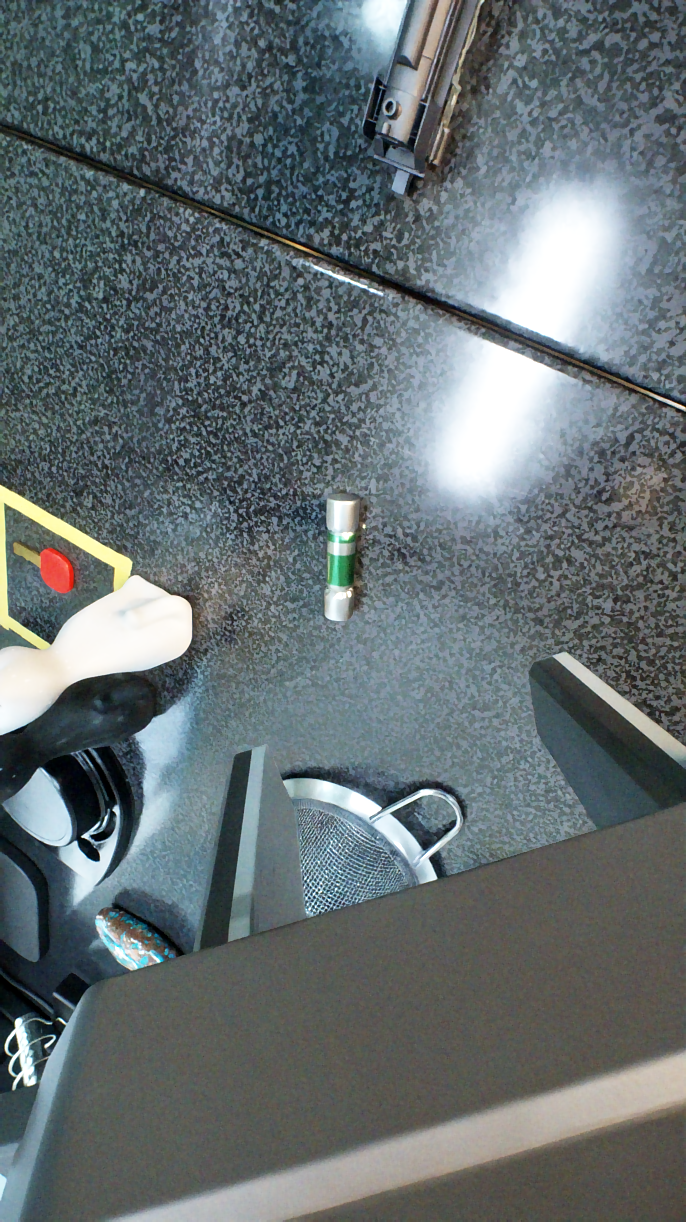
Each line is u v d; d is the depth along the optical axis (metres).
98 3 0.199
